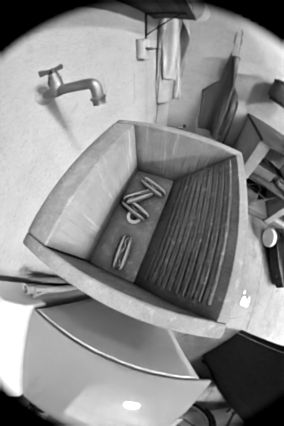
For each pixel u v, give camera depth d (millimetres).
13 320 131
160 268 422
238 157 390
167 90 646
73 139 326
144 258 528
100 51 168
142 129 471
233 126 938
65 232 328
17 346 111
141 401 101
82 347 164
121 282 367
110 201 544
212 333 187
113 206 590
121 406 88
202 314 233
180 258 377
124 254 519
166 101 735
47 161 274
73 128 302
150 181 663
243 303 885
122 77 337
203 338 785
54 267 240
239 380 251
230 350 581
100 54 179
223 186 383
